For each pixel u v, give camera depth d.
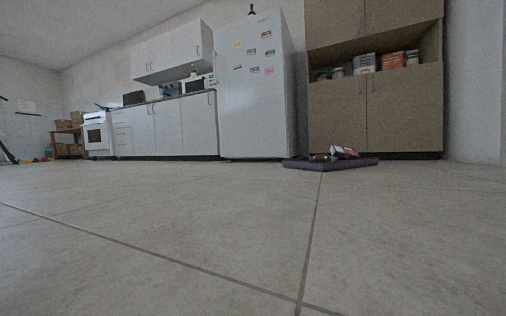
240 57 1.313
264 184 0.542
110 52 2.977
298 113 1.758
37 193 0.512
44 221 0.298
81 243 0.222
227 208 0.335
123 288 0.147
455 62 0.998
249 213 0.306
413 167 0.818
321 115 1.326
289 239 0.216
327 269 0.162
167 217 0.299
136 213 0.323
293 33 1.730
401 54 1.229
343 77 1.263
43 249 0.210
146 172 0.934
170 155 1.814
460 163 0.914
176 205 0.362
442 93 1.043
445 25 1.070
